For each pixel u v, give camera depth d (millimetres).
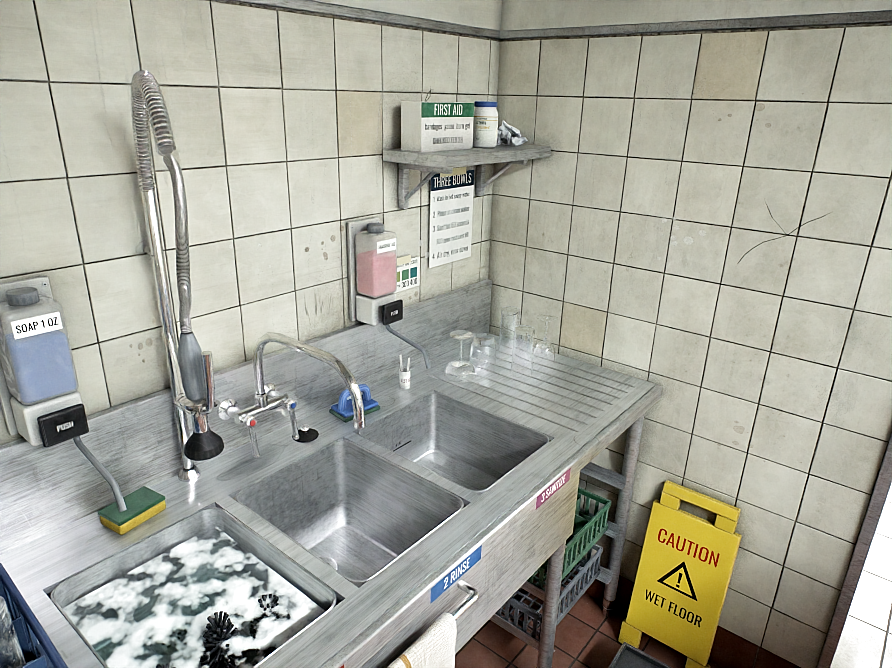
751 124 1528
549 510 1461
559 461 1450
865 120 1381
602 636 2089
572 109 1810
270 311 1483
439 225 1883
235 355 1436
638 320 1853
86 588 1100
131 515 1182
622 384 1850
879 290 1448
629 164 1746
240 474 1371
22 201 1035
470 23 1780
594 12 1698
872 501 1564
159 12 1128
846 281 1485
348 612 1015
